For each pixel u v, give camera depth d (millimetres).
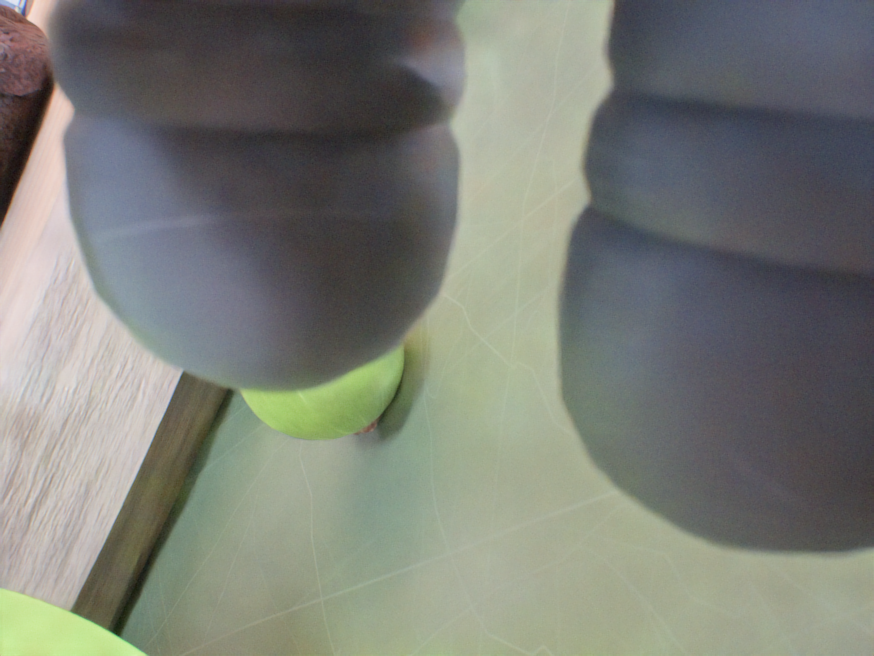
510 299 104
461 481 101
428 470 107
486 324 106
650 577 76
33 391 160
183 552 164
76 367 159
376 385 109
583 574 82
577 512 85
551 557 86
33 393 160
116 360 159
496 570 92
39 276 157
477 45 130
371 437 121
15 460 162
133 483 162
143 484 164
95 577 167
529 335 99
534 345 98
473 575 94
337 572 117
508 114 117
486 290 109
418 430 112
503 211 111
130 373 159
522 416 96
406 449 113
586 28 108
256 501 145
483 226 114
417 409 113
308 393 106
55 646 97
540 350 97
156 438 161
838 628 62
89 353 159
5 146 193
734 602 69
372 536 113
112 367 159
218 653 139
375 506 115
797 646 64
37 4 302
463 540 98
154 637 162
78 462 162
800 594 65
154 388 159
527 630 86
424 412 112
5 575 165
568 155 103
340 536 120
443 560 100
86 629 107
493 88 122
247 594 137
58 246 156
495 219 112
